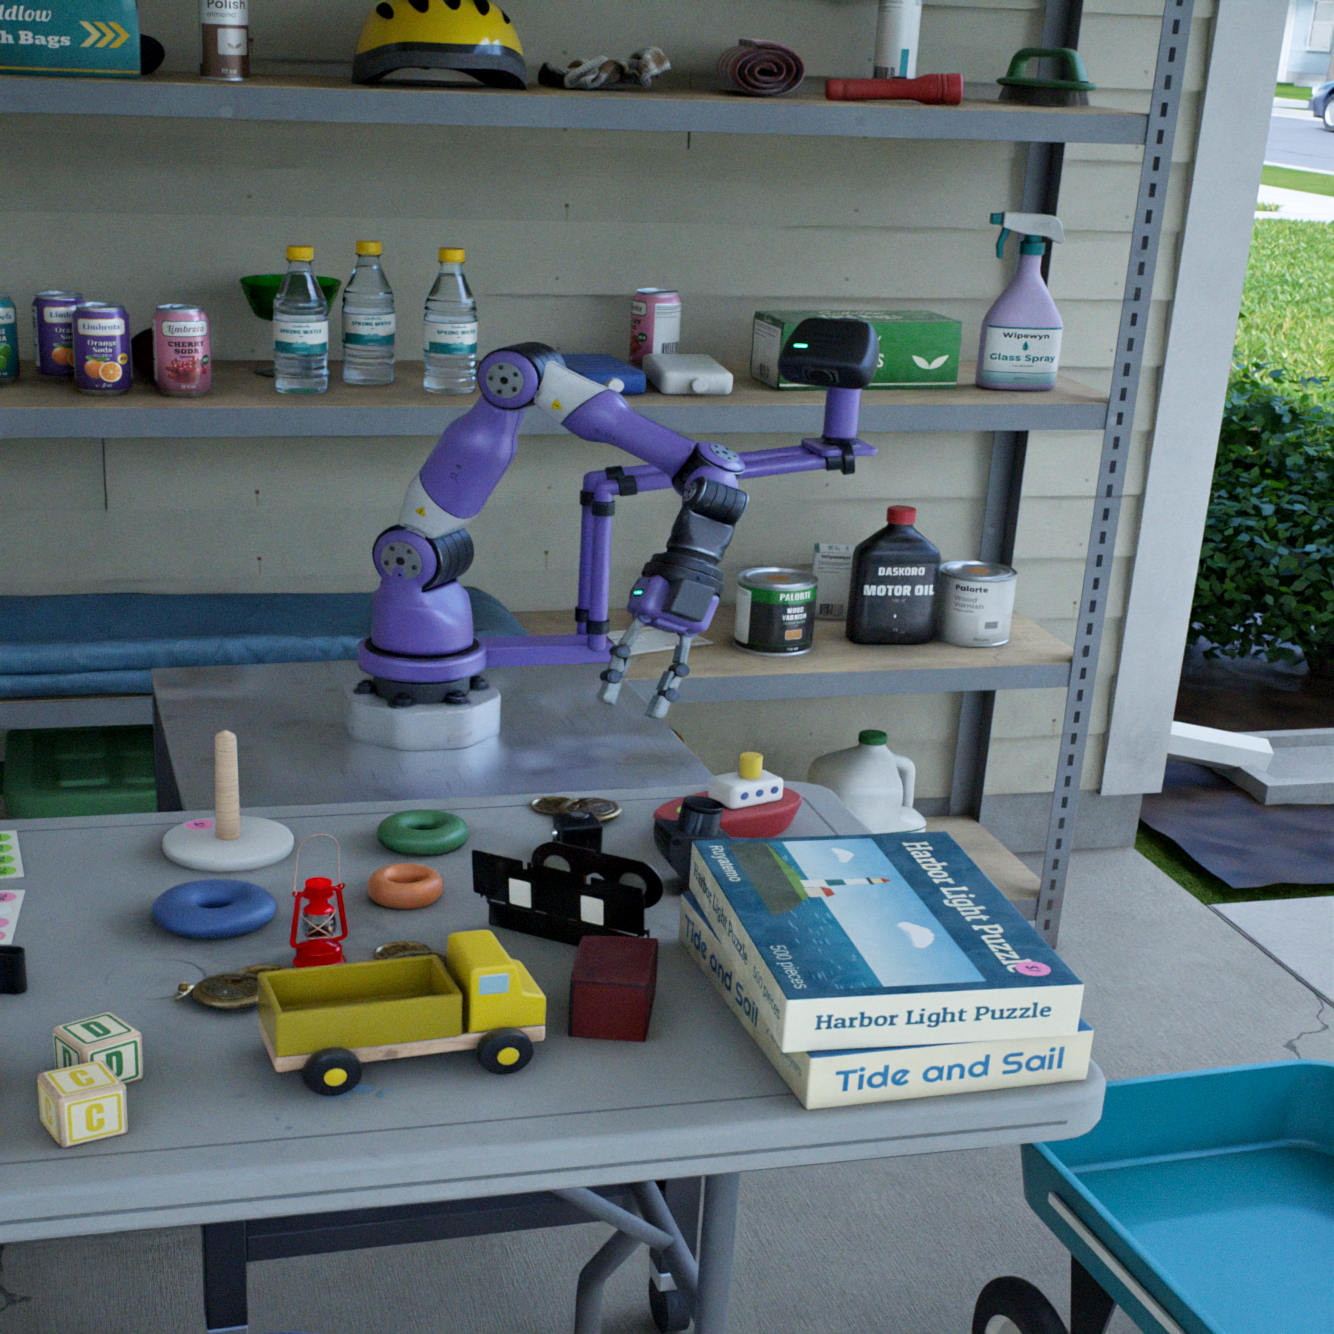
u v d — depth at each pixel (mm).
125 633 2878
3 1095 1334
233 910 1564
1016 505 3229
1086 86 2791
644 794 1888
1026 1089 1398
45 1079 1284
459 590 2081
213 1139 1294
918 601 3015
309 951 1519
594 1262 1972
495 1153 1300
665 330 2912
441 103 2482
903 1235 2422
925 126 2635
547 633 3023
